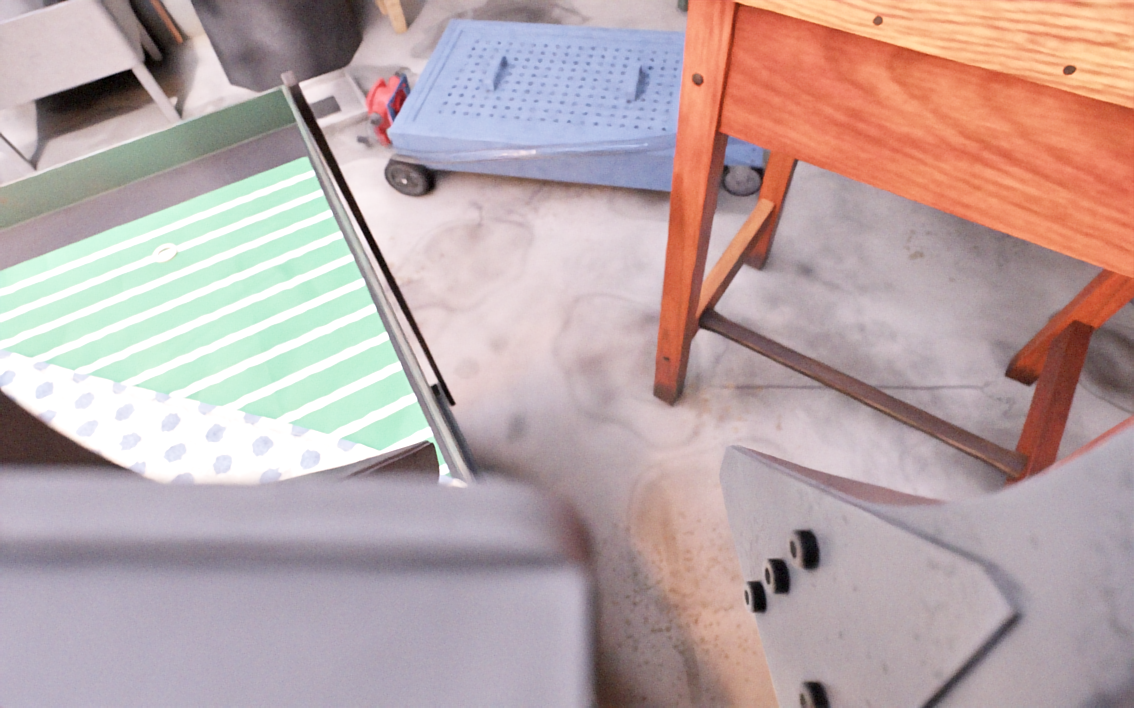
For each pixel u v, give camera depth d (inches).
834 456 47.90
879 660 2.98
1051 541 1.97
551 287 58.86
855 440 48.51
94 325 19.96
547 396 52.39
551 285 59.00
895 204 61.97
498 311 57.68
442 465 16.53
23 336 19.87
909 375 51.35
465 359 54.97
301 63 77.10
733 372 52.55
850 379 42.43
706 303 45.88
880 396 41.64
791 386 51.47
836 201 62.70
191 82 81.72
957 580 2.38
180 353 19.13
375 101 64.32
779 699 4.37
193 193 23.25
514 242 62.35
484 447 50.16
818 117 24.72
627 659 41.07
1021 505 2.09
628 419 50.74
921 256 58.14
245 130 24.57
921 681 2.64
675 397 50.09
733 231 61.33
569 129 60.60
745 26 23.69
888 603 2.88
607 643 41.67
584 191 65.71
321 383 18.20
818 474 4.04
